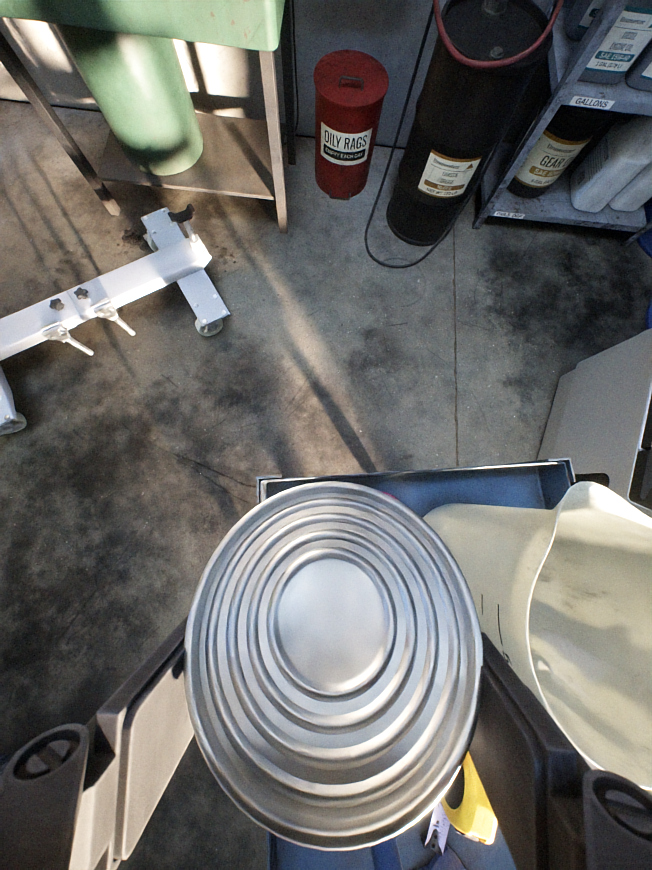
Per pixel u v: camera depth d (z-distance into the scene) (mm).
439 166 1186
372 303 1474
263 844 1030
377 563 100
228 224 1520
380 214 1583
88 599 1150
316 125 1354
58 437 1265
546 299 1532
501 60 877
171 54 1071
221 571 100
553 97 1068
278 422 1329
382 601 93
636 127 1250
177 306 1415
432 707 79
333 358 1404
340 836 64
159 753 73
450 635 87
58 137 1163
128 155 1299
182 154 1300
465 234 1586
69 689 1089
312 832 65
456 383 1415
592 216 1517
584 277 1572
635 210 1540
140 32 856
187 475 1262
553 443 1288
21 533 1184
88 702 1084
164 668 77
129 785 63
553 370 1453
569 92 1052
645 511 914
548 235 1614
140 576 1176
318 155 1452
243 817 1042
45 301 1171
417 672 83
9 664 1095
